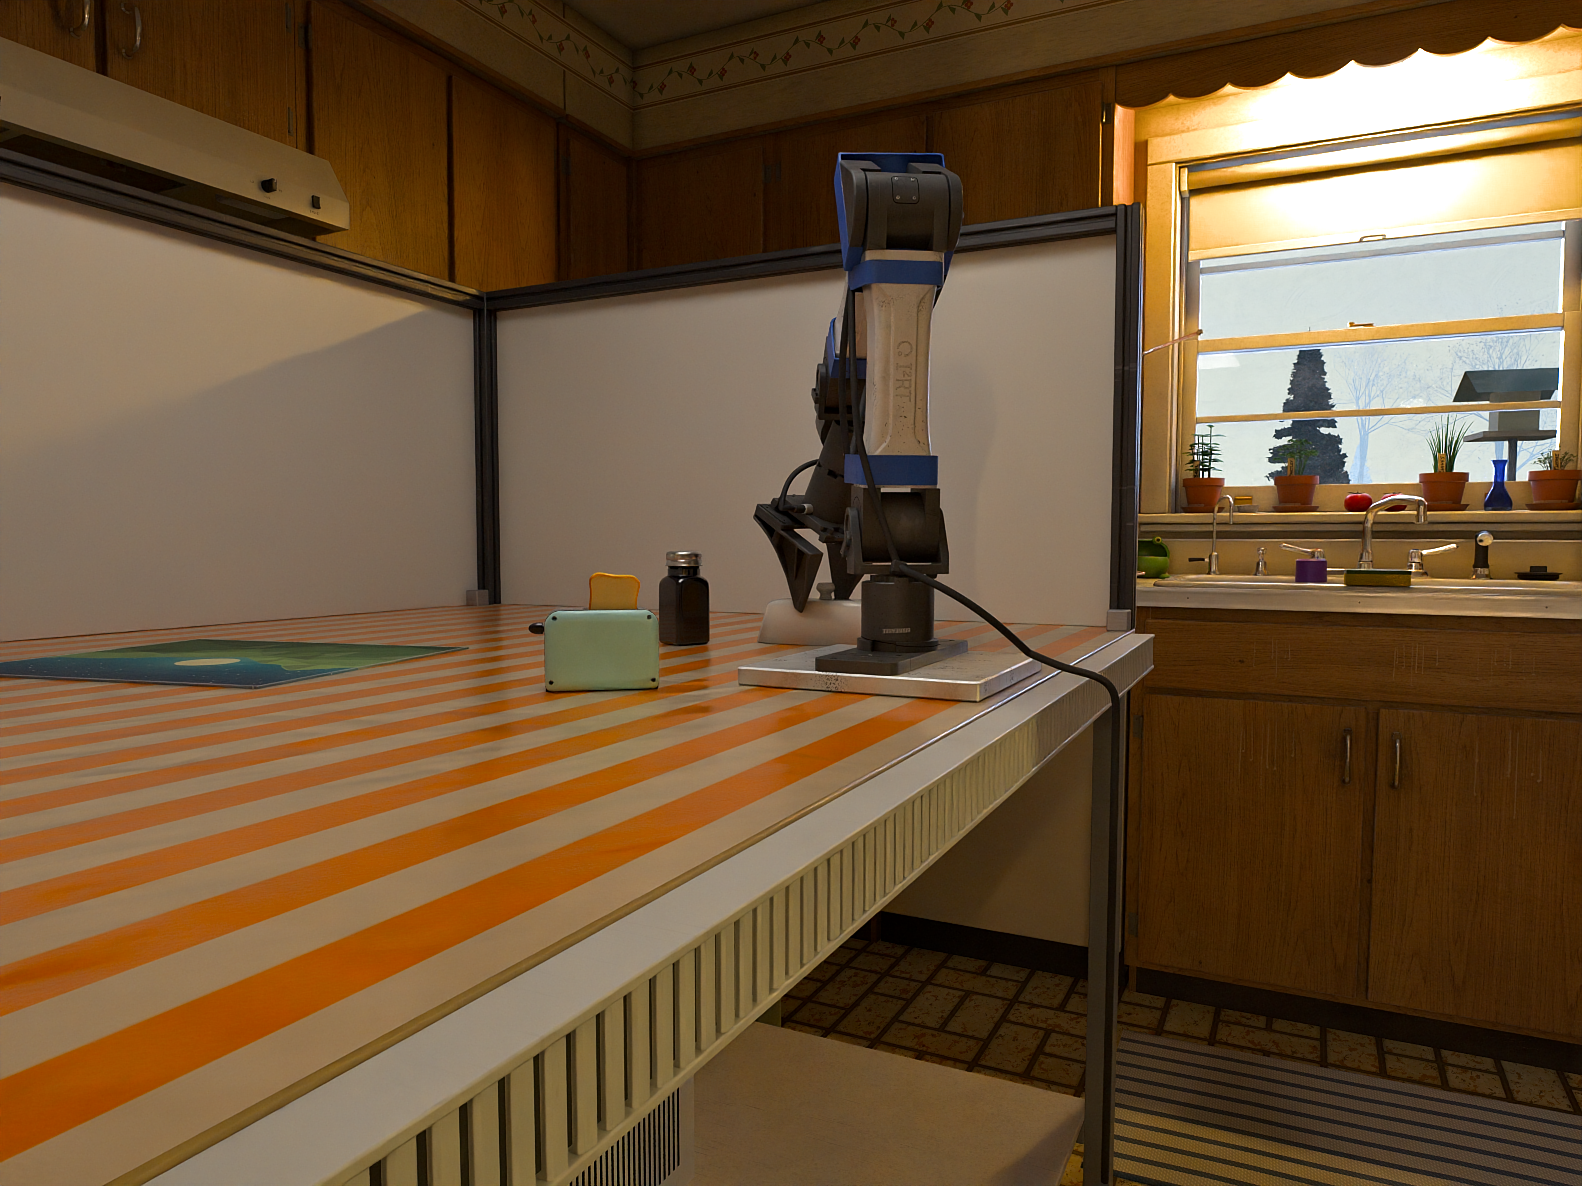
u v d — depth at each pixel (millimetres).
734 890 358
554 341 1782
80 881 355
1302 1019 2135
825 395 1083
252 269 1437
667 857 385
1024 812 2297
